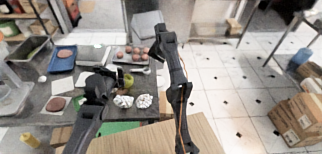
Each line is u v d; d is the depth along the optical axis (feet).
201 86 7.596
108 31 10.457
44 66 3.979
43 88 3.521
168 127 3.158
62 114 3.117
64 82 3.657
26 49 4.148
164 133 3.072
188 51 9.376
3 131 5.773
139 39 6.582
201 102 6.977
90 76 1.778
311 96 5.312
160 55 2.822
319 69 6.845
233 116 6.572
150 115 3.180
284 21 12.418
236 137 5.975
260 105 6.996
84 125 1.615
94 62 3.949
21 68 3.885
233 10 9.837
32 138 4.462
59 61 4.108
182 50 9.417
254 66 8.717
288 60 7.865
